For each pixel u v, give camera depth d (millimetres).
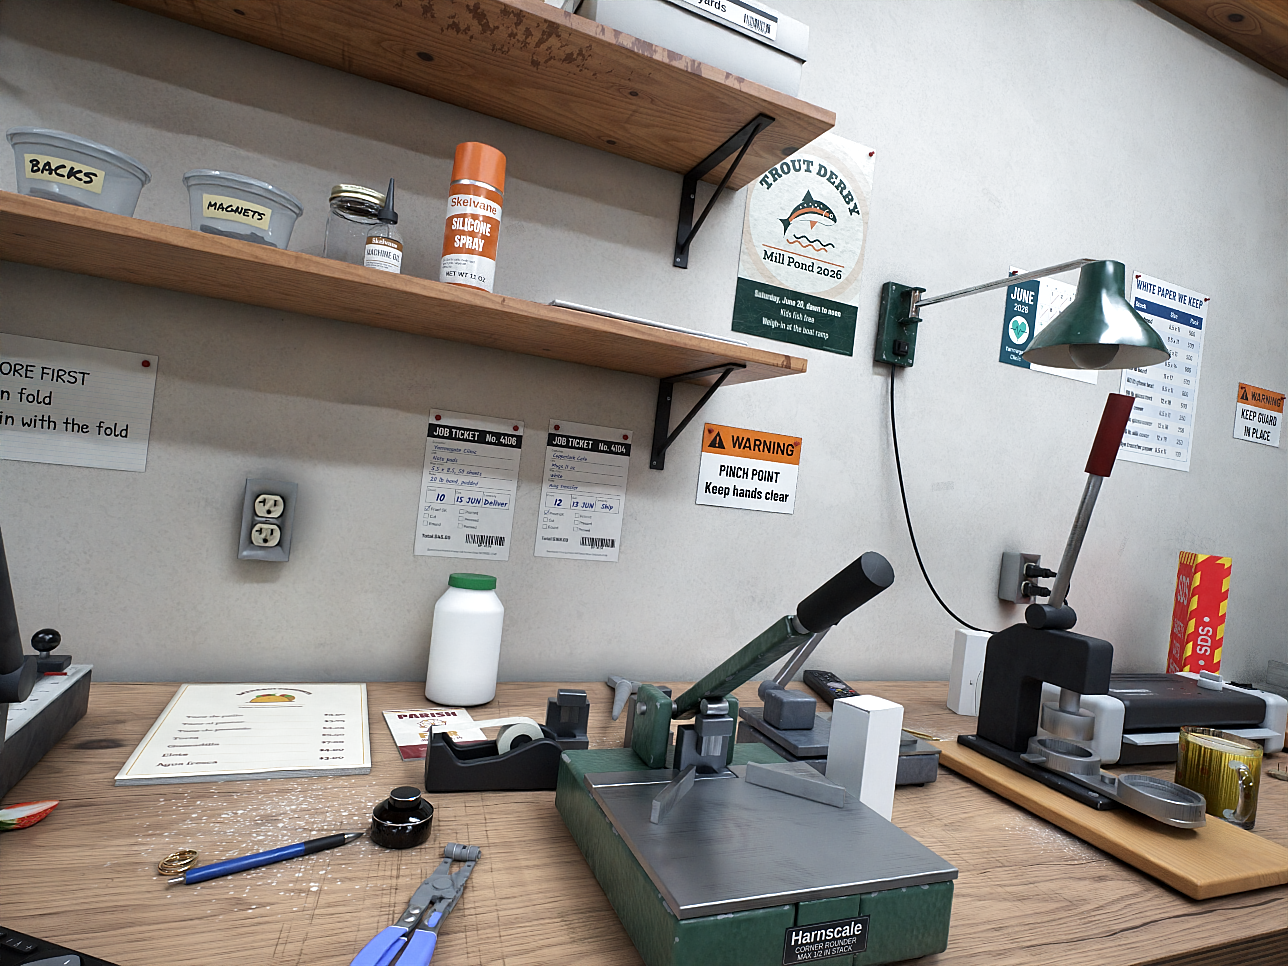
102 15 874
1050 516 1547
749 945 455
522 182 1079
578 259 1118
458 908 520
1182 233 1677
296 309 942
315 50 933
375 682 1007
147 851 545
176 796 632
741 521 1251
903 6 1339
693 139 1054
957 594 1453
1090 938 576
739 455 1242
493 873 570
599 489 1146
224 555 949
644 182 1155
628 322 868
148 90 895
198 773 663
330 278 745
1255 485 1831
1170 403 1685
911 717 1142
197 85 915
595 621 1154
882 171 1336
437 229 1035
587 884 570
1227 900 665
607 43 845
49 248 758
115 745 717
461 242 861
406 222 1019
